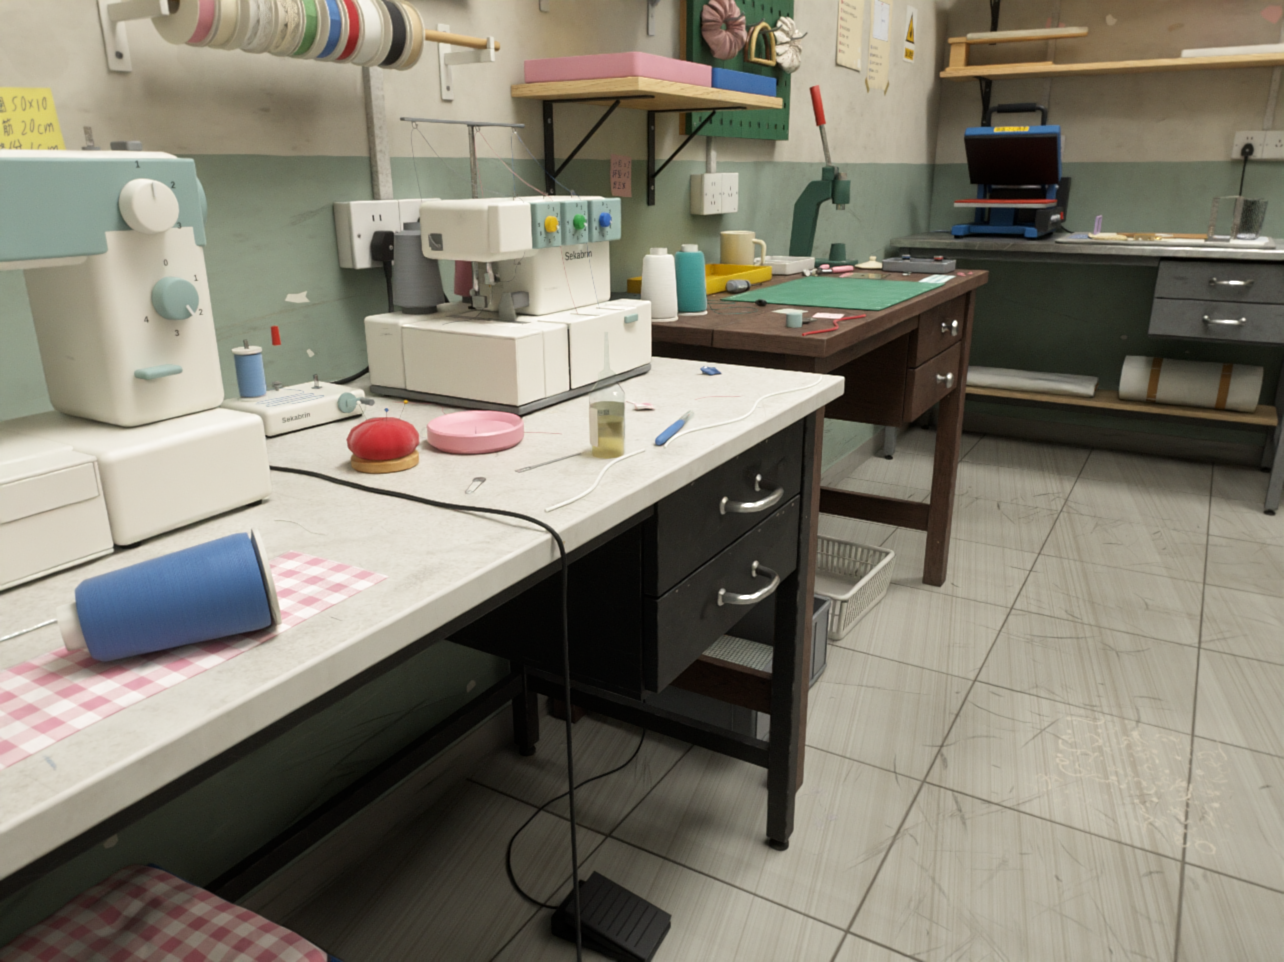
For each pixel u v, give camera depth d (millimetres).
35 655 555
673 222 2015
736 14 1944
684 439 994
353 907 1393
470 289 1259
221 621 550
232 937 713
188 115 1053
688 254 1547
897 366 1940
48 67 923
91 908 741
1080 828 1550
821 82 2589
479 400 1108
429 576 661
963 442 3747
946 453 2342
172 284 732
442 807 1611
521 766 1720
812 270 2134
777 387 1230
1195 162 3258
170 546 717
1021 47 3432
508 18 1474
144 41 998
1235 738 1792
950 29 3535
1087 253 3003
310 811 1378
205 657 551
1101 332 3553
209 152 1081
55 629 587
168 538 732
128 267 715
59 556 661
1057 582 2472
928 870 1459
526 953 1309
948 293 1933
